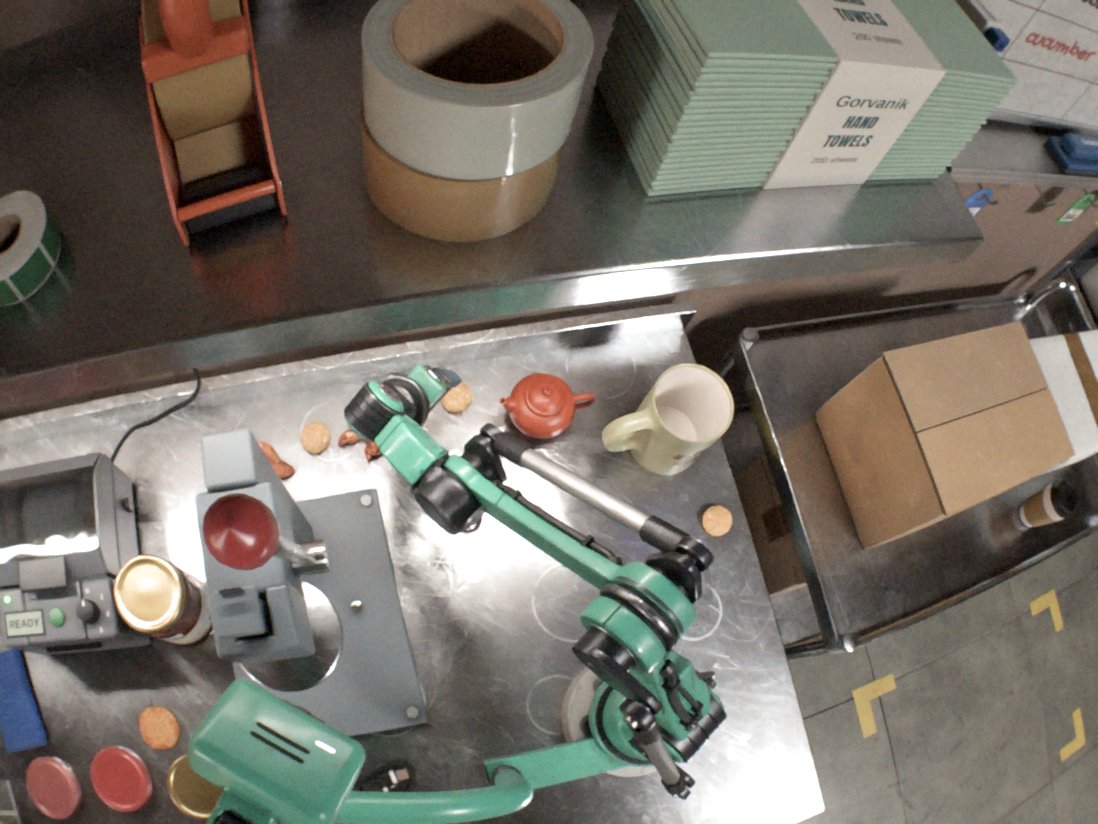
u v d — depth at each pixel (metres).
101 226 0.337
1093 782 1.704
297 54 0.403
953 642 1.827
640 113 0.381
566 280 0.373
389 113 0.298
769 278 0.427
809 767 0.815
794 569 1.104
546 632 0.835
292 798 0.335
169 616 0.646
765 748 0.818
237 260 0.343
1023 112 0.694
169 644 0.746
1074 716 1.787
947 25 0.363
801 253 0.406
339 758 0.371
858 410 0.931
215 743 0.340
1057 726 1.768
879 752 1.675
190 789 0.674
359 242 0.358
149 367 0.335
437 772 0.751
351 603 0.798
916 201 0.443
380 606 0.802
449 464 0.604
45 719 0.668
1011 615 1.889
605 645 0.460
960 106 0.376
